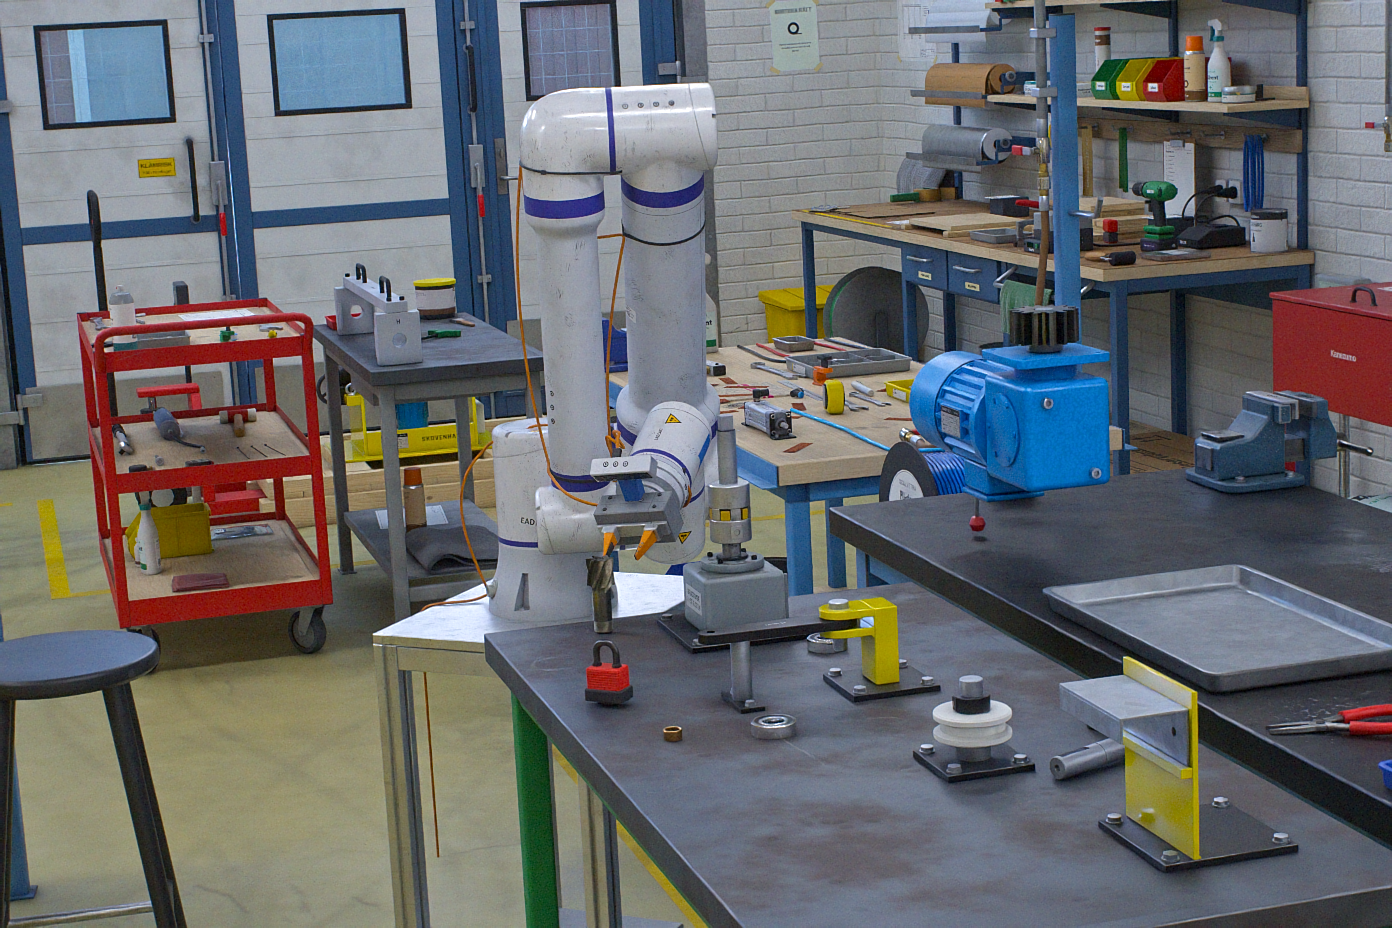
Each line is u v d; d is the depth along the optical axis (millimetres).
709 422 3591
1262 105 7278
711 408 3601
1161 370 8479
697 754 2665
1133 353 8675
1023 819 2399
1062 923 2125
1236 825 2328
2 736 3792
